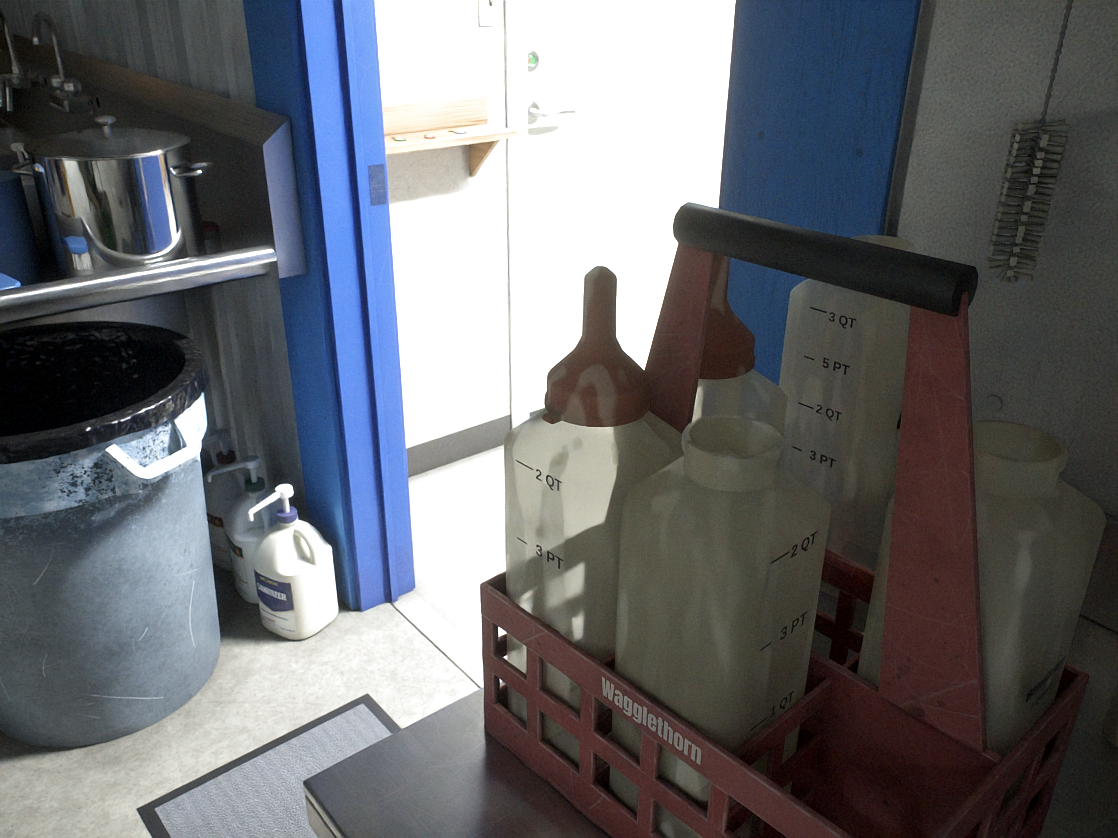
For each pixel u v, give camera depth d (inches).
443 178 103.81
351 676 83.80
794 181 39.09
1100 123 30.14
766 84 38.90
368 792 27.00
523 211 111.43
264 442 102.89
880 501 33.48
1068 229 31.70
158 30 93.97
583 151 118.26
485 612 27.00
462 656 86.21
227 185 80.57
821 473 33.73
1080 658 32.35
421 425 113.54
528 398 122.14
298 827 69.40
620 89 118.53
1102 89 29.85
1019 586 20.01
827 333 31.87
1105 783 27.57
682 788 23.22
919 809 23.11
